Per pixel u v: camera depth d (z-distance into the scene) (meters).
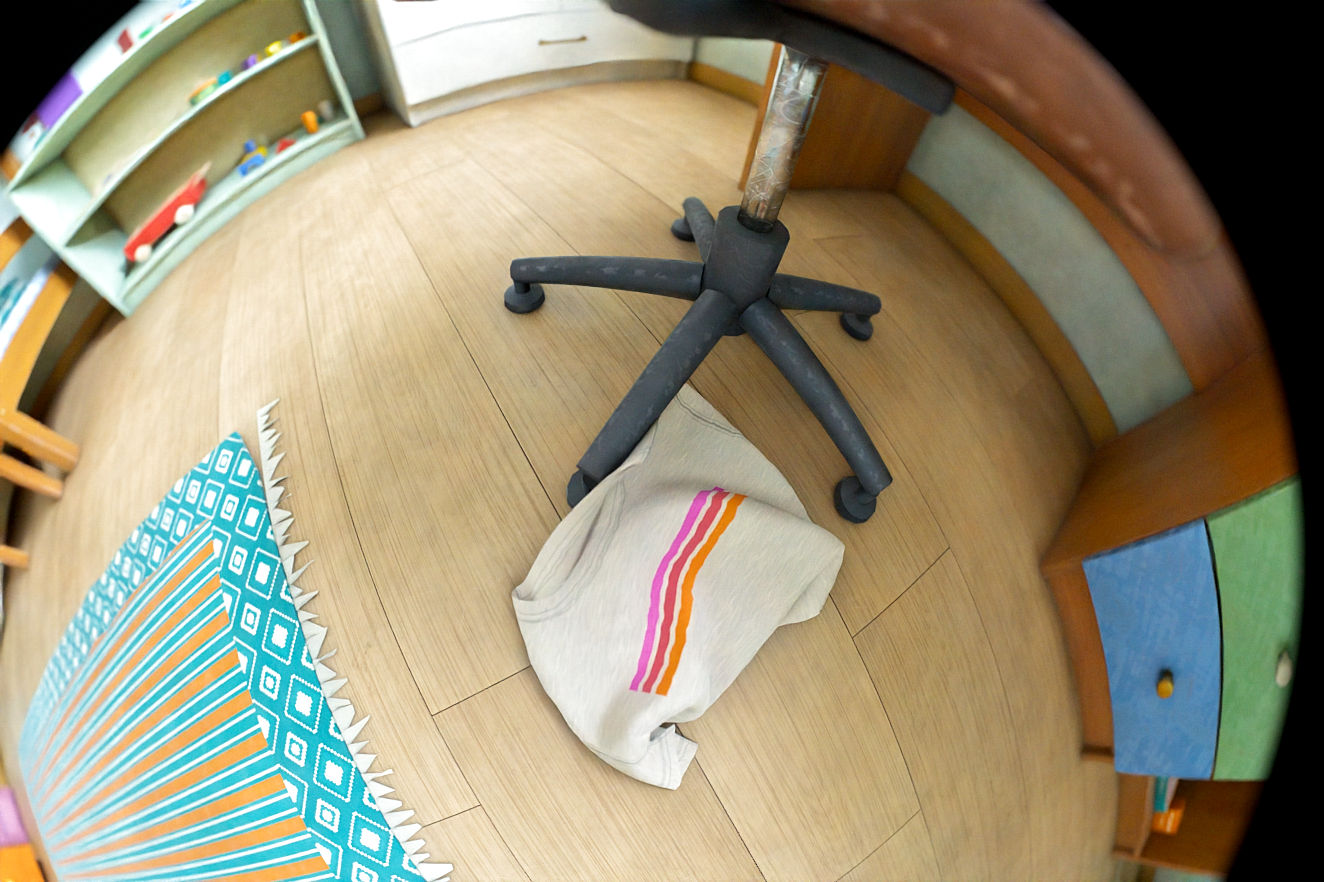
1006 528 0.364
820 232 0.477
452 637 0.351
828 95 0.289
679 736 0.327
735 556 0.335
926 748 0.313
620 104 0.615
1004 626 0.337
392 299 0.445
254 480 0.382
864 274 0.455
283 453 0.394
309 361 0.428
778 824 0.307
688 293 0.333
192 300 0.509
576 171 0.513
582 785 0.321
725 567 0.338
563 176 0.509
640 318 0.424
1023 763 0.293
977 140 0.251
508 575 0.362
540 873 0.302
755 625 0.319
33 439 0.270
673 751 0.314
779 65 0.106
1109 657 0.223
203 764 0.309
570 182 0.502
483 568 0.364
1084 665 0.289
